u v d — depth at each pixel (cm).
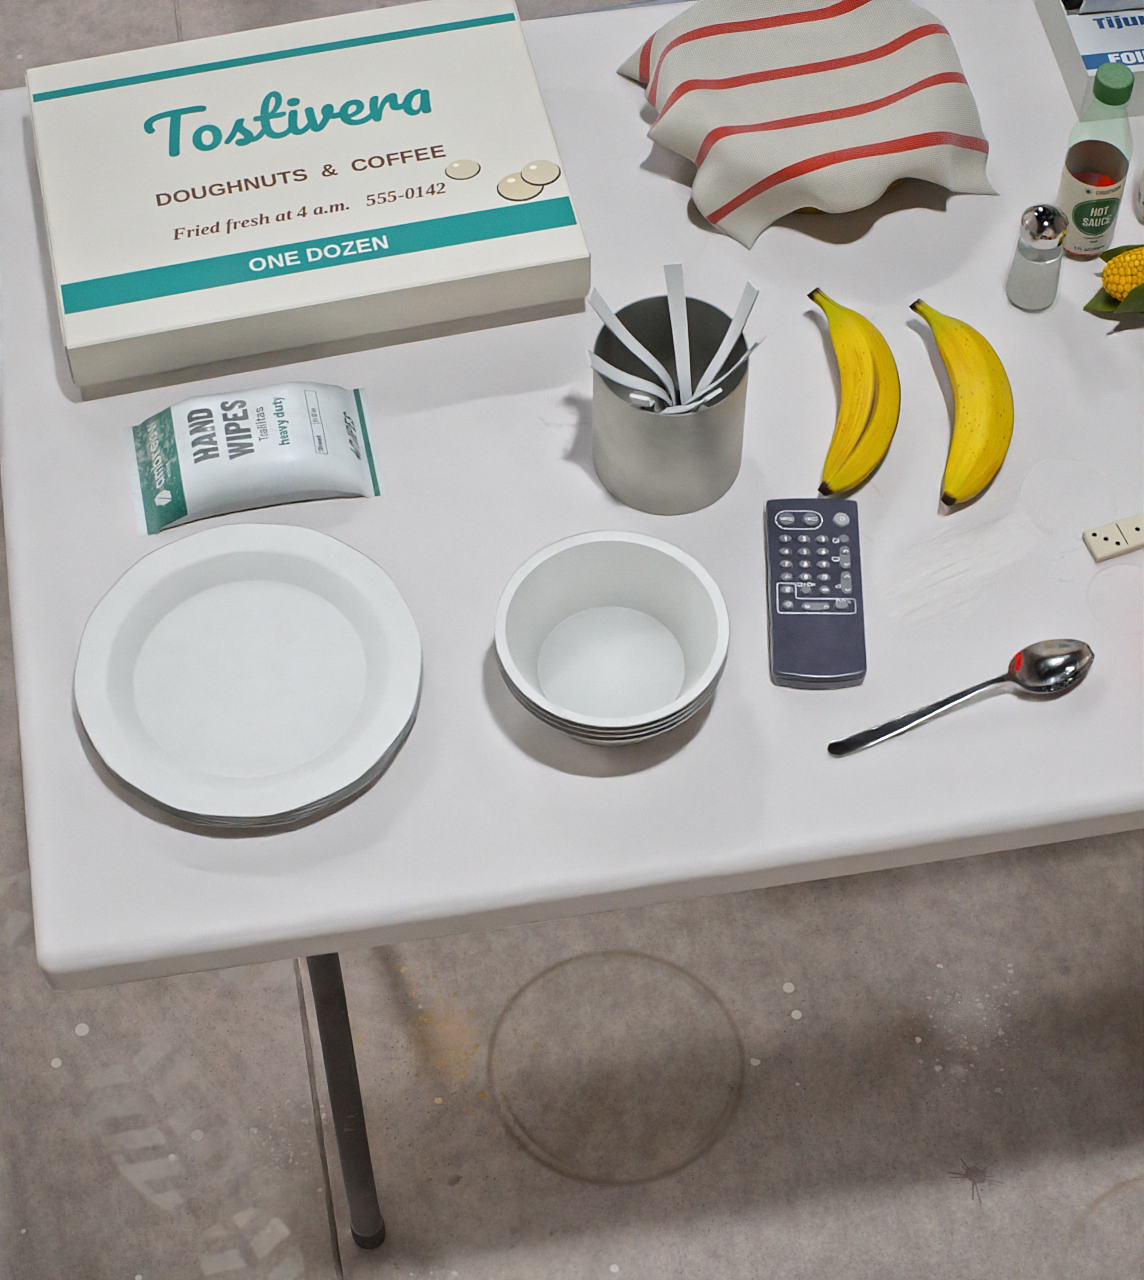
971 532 186.7
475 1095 245.5
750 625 182.8
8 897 255.9
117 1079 246.3
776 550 183.8
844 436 187.3
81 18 315.9
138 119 198.2
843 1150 242.6
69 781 176.7
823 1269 236.8
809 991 250.7
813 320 196.3
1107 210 194.5
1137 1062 246.8
